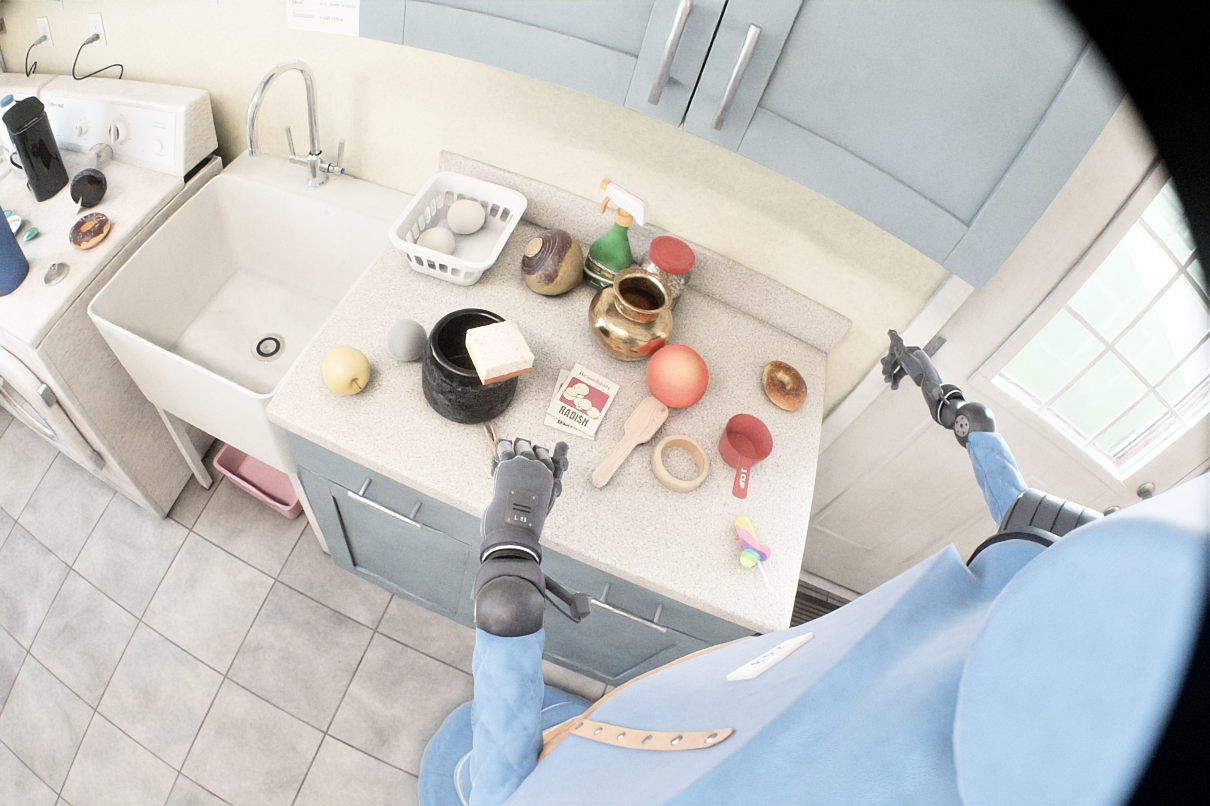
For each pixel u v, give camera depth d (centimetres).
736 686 40.4
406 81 105.6
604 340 102.7
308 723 151.5
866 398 124.7
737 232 108.4
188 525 172.0
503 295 112.3
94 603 153.5
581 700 151.7
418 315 107.2
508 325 88.2
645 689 53.9
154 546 166.5
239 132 129.3
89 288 104.5
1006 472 65.8
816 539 178.8
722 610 89.9
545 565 106.0
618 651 134.4
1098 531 9.9
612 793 34.7
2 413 175.2
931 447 128.3
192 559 167.3
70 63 119.3
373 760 149.9
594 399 103.2
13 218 104.6
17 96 112.6
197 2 97.6
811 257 105.5
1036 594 11.6
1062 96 37.5
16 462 168.0
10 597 146.2
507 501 67.9
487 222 119.8
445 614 159.9
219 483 180.4
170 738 140.5
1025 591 12.0
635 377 107.8
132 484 147.1
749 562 91.3
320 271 142.5
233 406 107.7
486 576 63.2
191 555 167.8
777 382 109.5
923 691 23.3
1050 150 43.1
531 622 59.0
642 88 62.2
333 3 93.4
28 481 166.1
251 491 174.7
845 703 27.4
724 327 117.7
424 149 118.8
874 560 175.3
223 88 118.3
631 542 92.6
